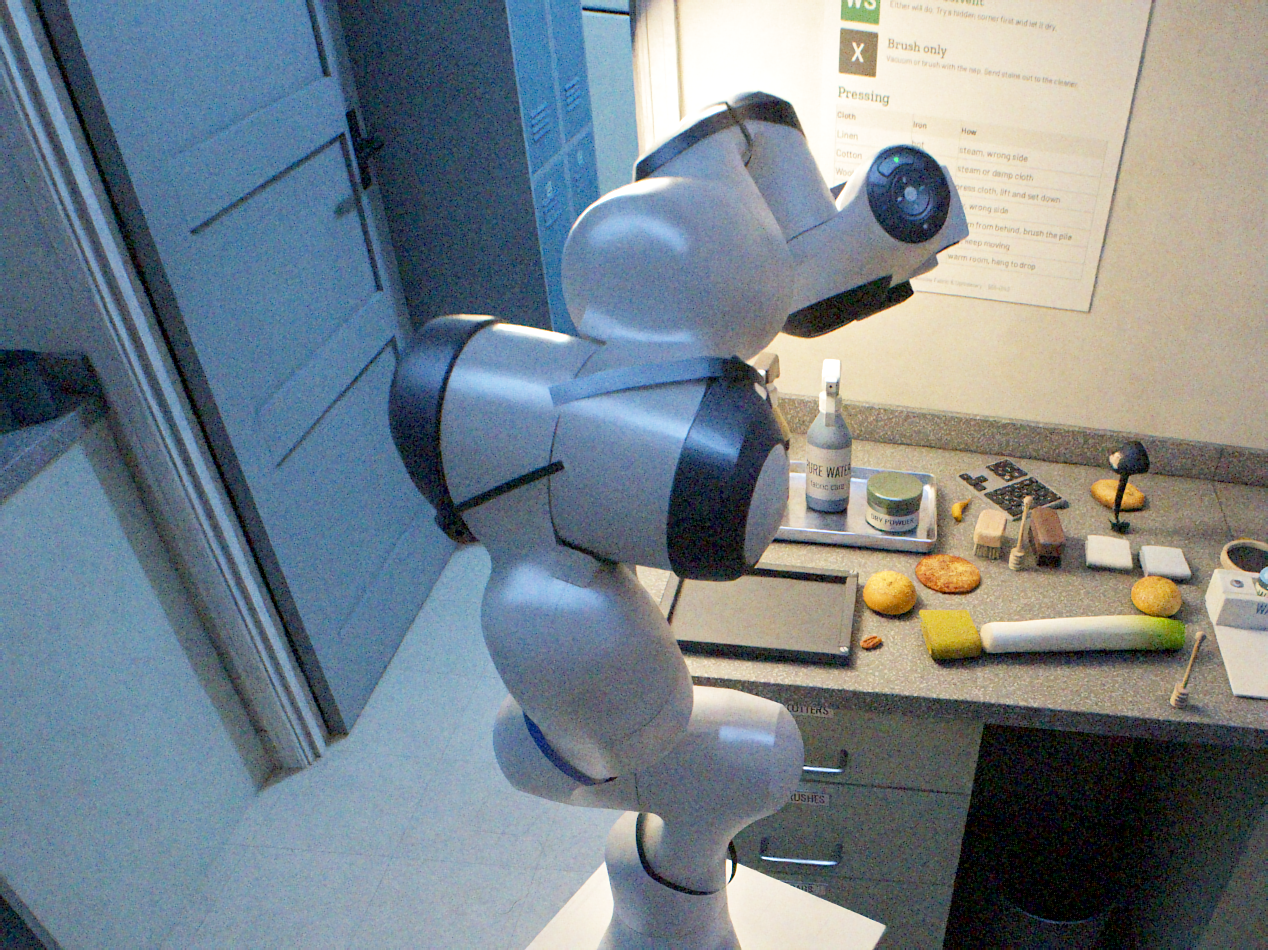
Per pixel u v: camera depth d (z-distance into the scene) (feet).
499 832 7.200
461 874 6.914
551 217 8.126
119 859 5.827
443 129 7.322
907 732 4.420
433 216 7.765
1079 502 5.320
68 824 5.404
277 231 6.216
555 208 8.178
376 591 7.911
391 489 8.110
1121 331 5.129
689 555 1.765
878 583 4.410
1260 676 4.433
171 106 5.129
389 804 7.255
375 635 7.953
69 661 5.309
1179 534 5.219
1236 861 5.063
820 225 2.582
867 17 4.155
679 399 1.693
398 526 8.290
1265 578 4.577
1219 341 5.160
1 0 4.082
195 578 6.162
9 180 4.538
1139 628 4.376
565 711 1.972
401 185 7.597
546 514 1.744
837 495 4.861
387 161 7.471
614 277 1.711
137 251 5.099
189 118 5.280
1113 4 4.114
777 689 4.080
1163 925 6.166
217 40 5.423
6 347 5.125
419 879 6.844
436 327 1.691
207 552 6.040
